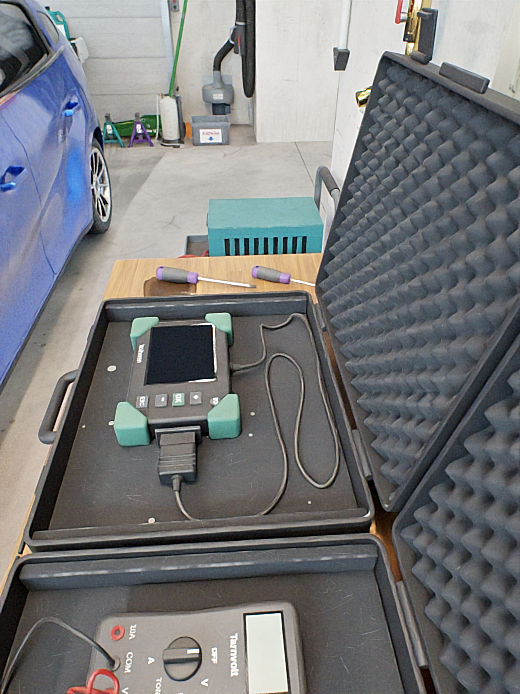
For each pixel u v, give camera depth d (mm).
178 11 4587
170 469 567
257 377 739
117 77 4787
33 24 2342
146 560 478
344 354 706
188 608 472
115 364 763
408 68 565
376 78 645
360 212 695
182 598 480
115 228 3197
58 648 445
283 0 4036
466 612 366
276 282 1023
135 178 3957
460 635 370
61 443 599
